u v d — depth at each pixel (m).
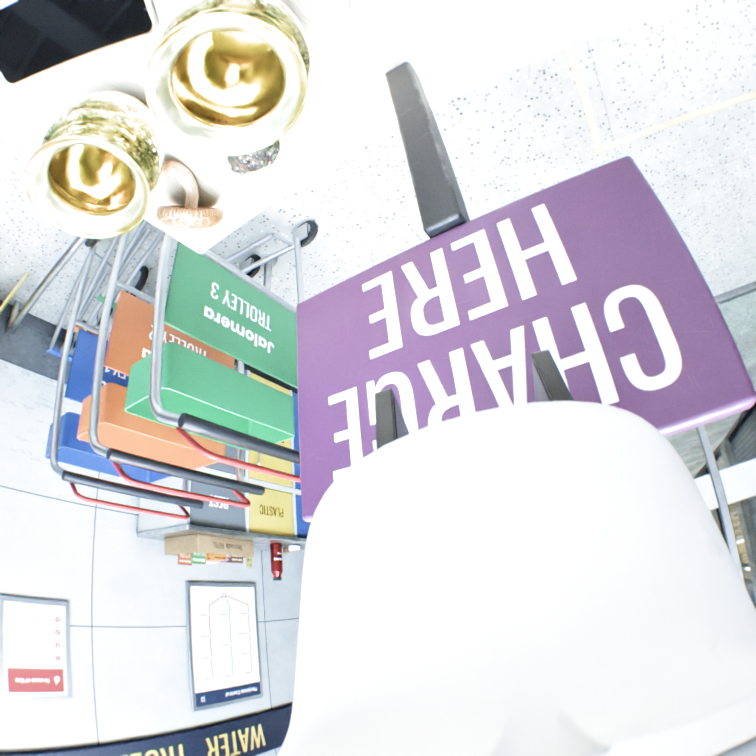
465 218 0.239
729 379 0.140
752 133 1.257
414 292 0.238
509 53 0.311
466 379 0.204
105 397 1.081
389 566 0.057
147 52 0.277
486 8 0.274
